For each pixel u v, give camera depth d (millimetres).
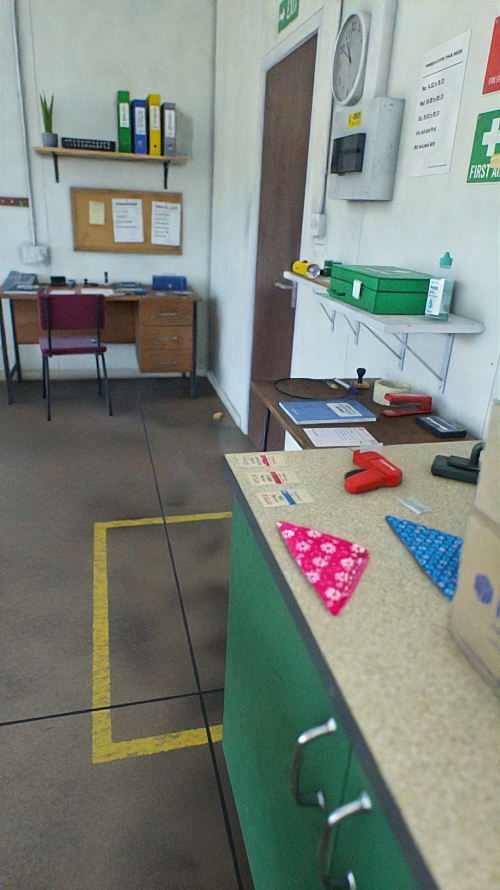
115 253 4253
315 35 2214
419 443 1263
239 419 3687
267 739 962
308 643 664
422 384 1553
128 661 1786
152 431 3580
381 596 720
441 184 1425
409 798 472
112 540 2414
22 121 3783
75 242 4140
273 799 942
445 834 446
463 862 427
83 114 3869
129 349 4550
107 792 1388
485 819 459
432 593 731
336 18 1937
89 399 4088
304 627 675
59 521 2534
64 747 1496
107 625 1932
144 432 3558
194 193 4229
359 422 1369
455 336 1397
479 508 589
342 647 632
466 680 596
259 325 3203
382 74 1647
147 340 3968
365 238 1844
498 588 567
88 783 1407
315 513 908
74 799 1368
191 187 4208
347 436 1280
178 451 3313
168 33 3812
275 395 1534
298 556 776
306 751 760
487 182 1255
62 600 2040
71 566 2230
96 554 2314
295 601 705
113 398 4135
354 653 624
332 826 572
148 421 3739
